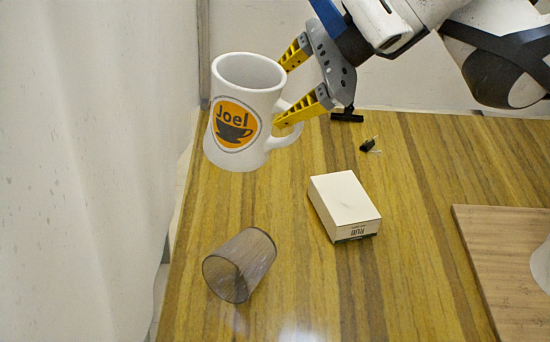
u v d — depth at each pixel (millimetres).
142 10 624
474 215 985
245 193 1017
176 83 980
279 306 829
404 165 1109
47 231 374
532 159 1149
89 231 472
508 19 543
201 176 1047
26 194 339
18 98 312
